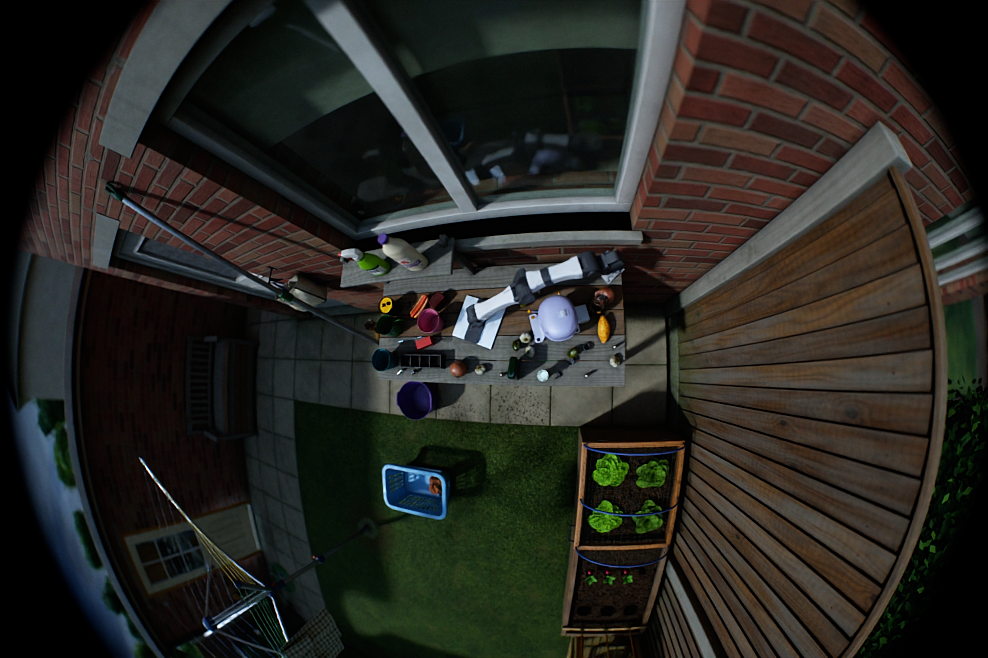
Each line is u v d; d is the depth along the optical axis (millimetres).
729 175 525
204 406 2260
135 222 431
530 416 2049
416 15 311
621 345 1157
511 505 2013
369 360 2390
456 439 2153
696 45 227
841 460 371
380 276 1063
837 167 296
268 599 2387
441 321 1285
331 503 2382
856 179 247
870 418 297
